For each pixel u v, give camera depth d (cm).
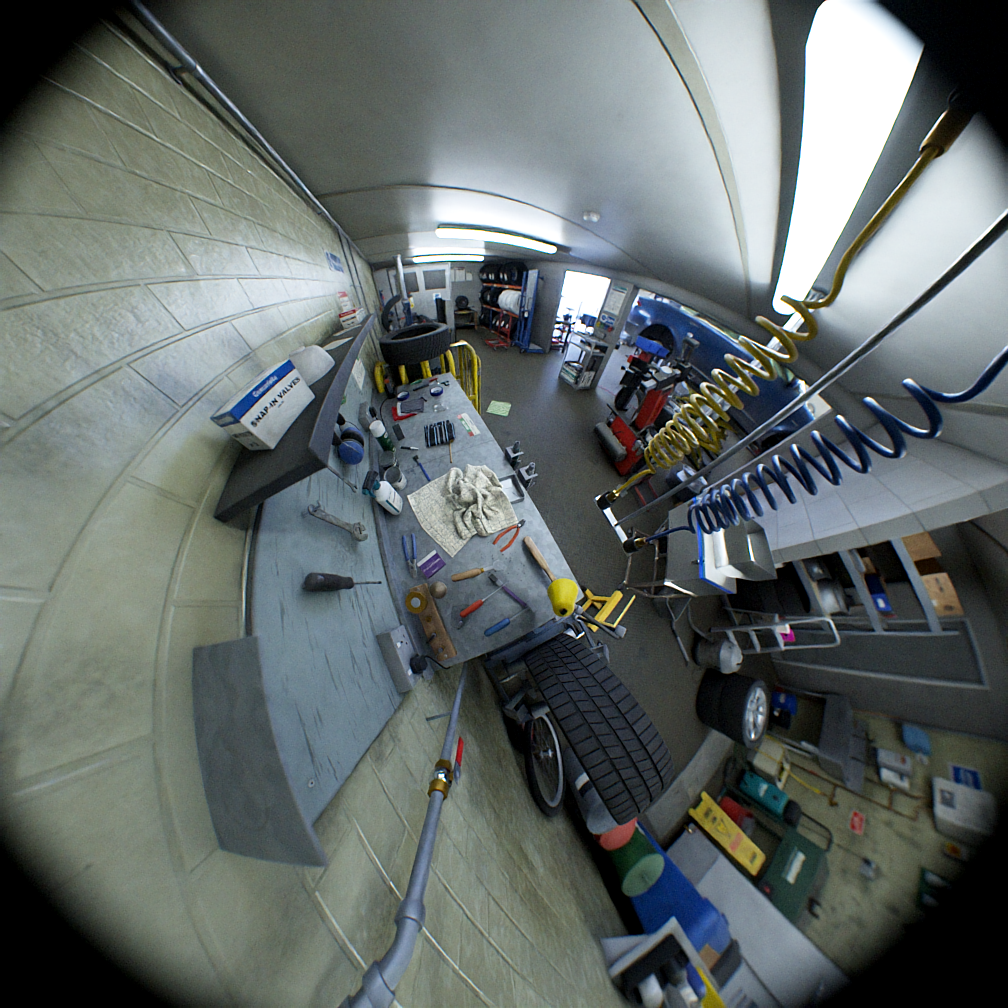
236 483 10.6
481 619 52.4
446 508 70.3
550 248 111.2
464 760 21.1
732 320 63.3
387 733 14.3
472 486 67.8
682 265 49.6
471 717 41.1
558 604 40.9
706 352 135.6
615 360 442.7
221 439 10.1
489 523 68.2
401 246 113.7
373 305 162.4
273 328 18.0
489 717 52.8
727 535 52.6
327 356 22.5
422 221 62.6
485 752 29.8
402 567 59.3
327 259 36.5
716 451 177.5
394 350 100.5
